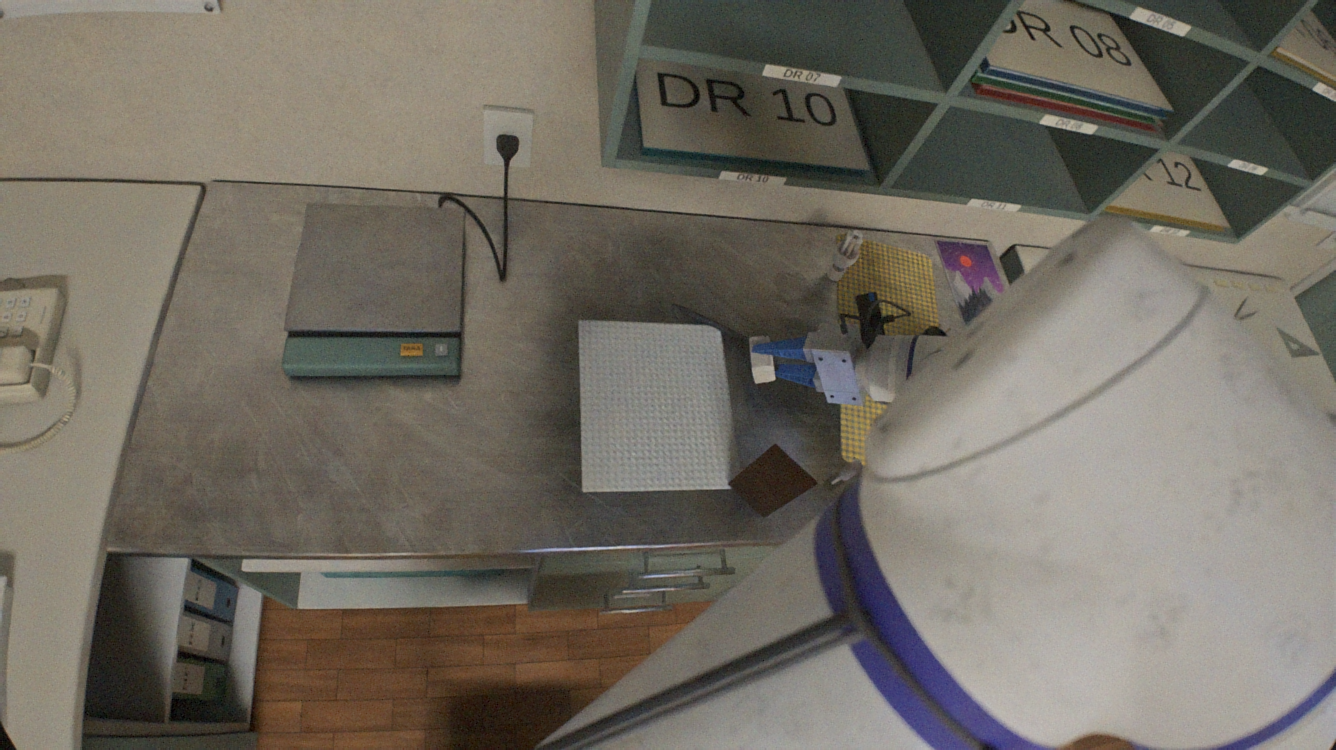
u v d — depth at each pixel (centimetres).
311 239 96.1
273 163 101.8
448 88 93.3
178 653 117.1
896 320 120.6
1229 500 16.9
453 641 157.6
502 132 100.1
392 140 100.7
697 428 100.9
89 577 71.5
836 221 129.3
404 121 97.7
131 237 93.7
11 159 91.2
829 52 54.6
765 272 119.1
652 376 103.4
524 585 158.8
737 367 107.9
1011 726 20.7
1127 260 19.0
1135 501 17.7
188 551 76.2
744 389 106.2
